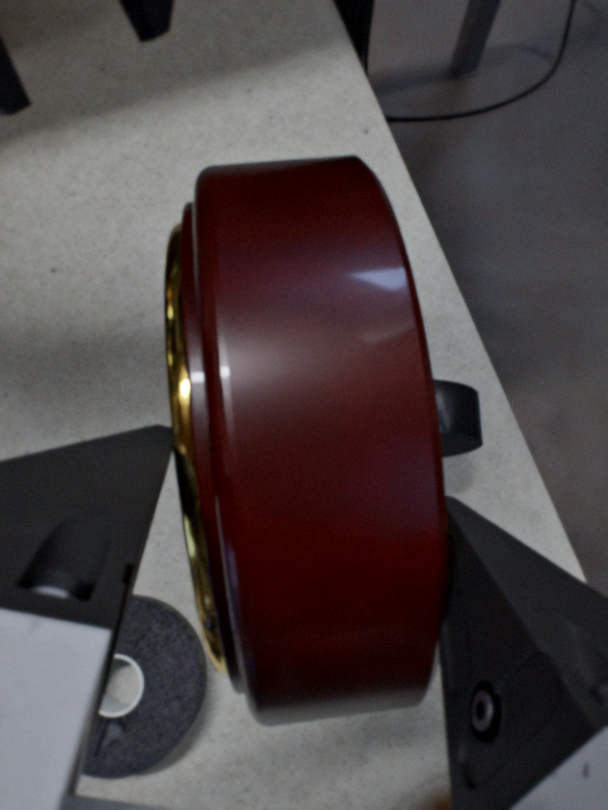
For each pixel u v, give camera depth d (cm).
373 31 134.1
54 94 42.9
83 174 41.5
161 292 39.6
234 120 42.5
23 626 6.1
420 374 10.6
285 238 11.5
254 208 12.0
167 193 41.2
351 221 11.8
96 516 8.6
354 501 10.5
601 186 125.8
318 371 10.5
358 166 13.3
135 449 11.0
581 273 121.4
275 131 42.3
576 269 121.6
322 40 43.9
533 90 130.9
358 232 11.6
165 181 41.4
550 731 8.0
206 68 43.4
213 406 10.5
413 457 10.5
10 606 6.4
